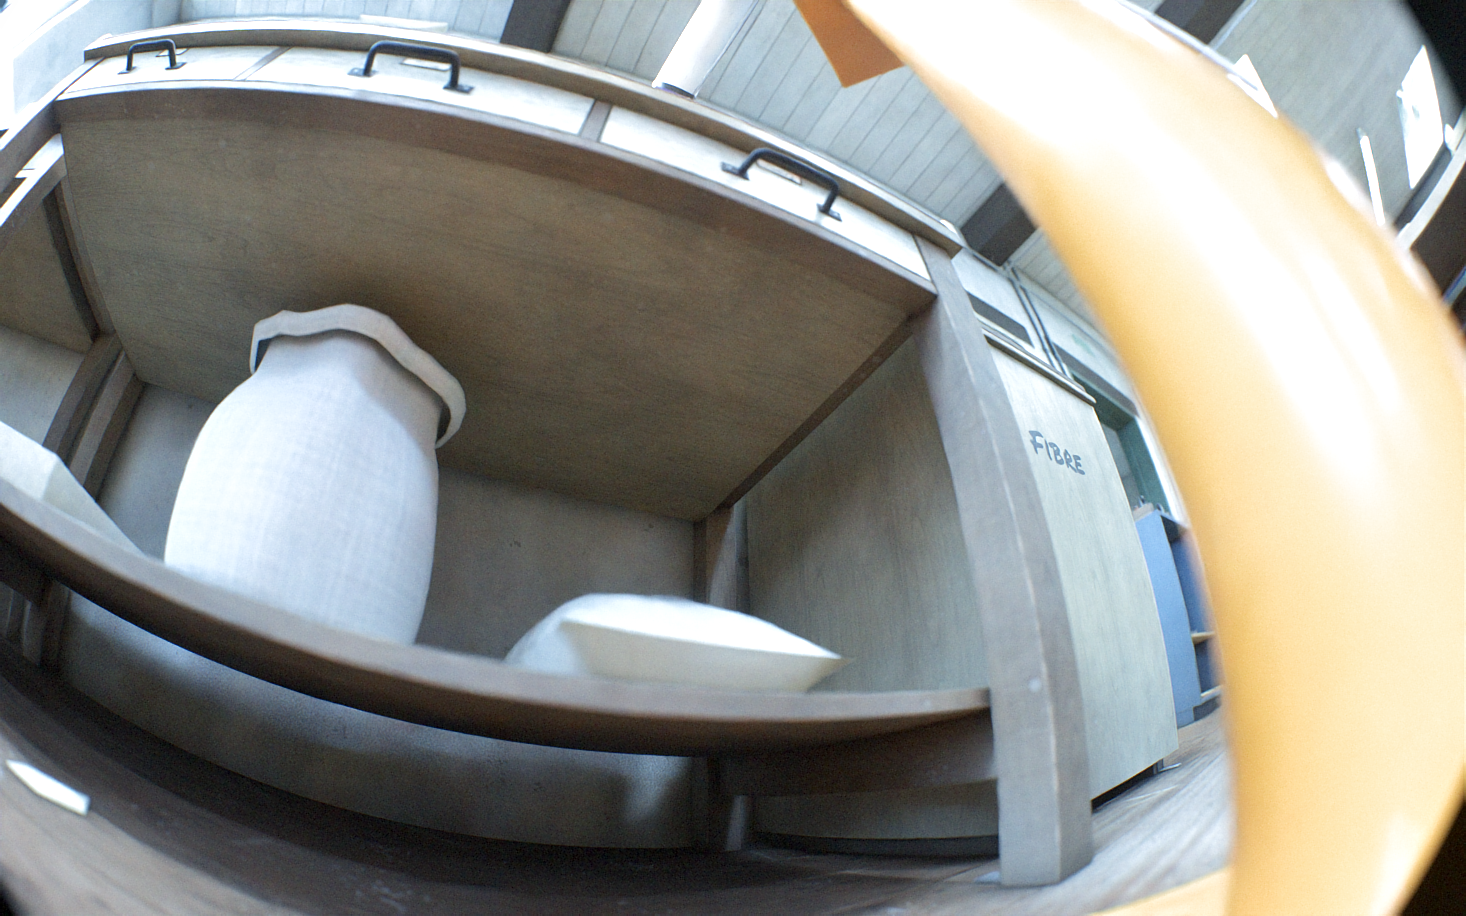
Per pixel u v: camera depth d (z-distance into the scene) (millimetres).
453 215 540
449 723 560
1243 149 82
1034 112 166
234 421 442
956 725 479
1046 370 973
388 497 506
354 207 509
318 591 413
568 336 712
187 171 394
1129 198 125
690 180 516
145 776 268
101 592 295
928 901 346
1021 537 455
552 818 794
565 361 752
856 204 663
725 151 586
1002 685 422
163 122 322
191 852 175
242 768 573
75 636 456
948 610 661
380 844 469
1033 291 3260
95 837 91
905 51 298
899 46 307
